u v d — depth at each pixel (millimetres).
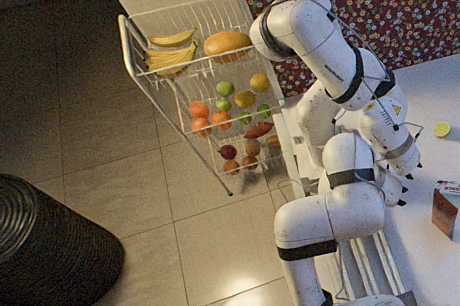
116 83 2266
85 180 2001
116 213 1934
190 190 2001
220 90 1705
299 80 1244
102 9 2505
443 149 1224
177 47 1620
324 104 888
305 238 613
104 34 2417
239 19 1622
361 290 1031
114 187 1992
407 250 1082
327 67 696
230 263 1852
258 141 2139
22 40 2371
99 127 2136
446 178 1182
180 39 1439
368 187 626
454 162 1206
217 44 1365
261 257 1870
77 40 2389
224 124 1634
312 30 658
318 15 660
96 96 2222
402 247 1085
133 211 1942
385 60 1302
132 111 2189
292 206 618
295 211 611
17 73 2267
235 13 1596
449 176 1185
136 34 1448
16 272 1380
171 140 2120
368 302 705
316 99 882
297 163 1141
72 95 2218
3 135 2092
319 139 935
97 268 1671
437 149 1224
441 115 1279
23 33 2395
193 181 2023
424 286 1042
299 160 1057
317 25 659
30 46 2354
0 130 2104
